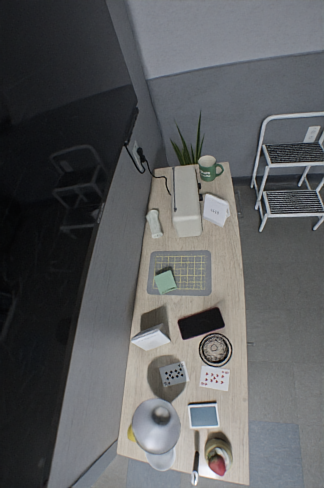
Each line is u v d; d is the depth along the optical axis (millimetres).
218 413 500
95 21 332
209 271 708
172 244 799
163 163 1301
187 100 1010
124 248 665
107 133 400
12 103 182
